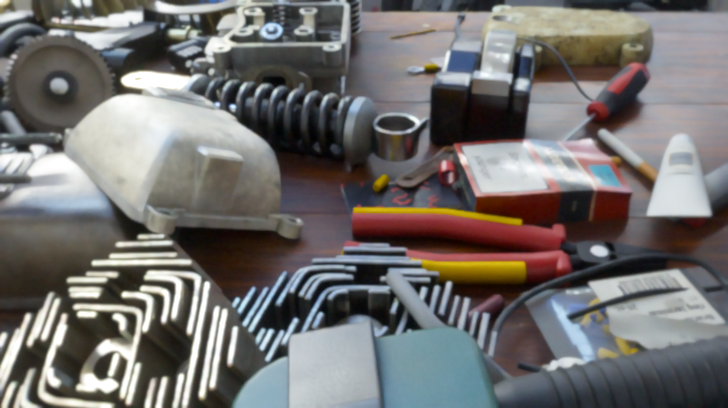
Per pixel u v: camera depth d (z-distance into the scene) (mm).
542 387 211
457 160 460
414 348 208
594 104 534
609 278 385
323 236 421
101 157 383
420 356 205
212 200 380
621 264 374
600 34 630
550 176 430
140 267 300
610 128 533
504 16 678
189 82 506
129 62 586
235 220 393
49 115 521
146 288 282
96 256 362
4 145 438
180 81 526
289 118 476
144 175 356
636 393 205
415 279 333
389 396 194
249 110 497
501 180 427
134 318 280
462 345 205
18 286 364
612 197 424
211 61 558
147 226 350
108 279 298
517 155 453
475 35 706
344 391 192
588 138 520
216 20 710
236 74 559
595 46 630
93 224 361
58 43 514
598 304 344
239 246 414
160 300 285
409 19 749
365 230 411
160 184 356
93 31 699
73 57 519
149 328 263
